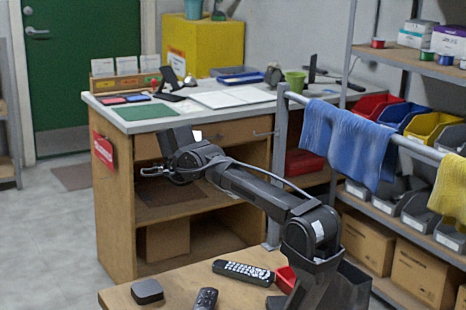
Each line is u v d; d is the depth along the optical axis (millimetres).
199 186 3031
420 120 2575
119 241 2781
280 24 3865
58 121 4419
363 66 3269
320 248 991
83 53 4343
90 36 4328
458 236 2540
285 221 973
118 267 2866
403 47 2717
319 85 3152
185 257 3048
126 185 2559
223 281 1523
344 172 1344
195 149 1109
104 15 4330
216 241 3216
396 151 1241
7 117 3747
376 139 1244
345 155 1330
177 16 4339
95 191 2987
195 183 3065
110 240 2905
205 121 2572
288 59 3854
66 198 3868
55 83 4309
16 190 3953
